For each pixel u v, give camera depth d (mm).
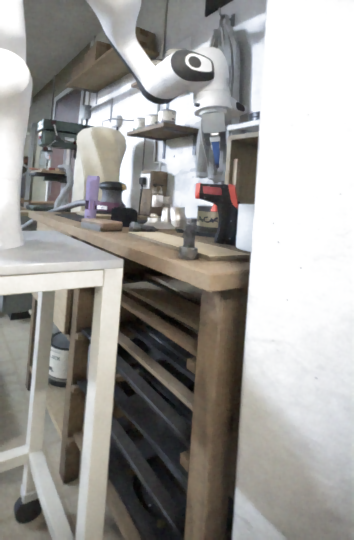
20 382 1404
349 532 301
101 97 2488
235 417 507
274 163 408
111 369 538
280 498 364
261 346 400
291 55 399
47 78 3820
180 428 564
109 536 798
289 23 405
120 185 1272
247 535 395
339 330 325
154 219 1013
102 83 2355
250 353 413
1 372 1471
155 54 1815
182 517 561
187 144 1544
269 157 415
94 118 2571
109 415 537
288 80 400
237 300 495
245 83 1266
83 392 901
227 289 457
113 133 1737
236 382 508
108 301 535
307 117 374
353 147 329
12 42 613
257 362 403
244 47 1286
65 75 3365
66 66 3365
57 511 669
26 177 4190
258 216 422
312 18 379
